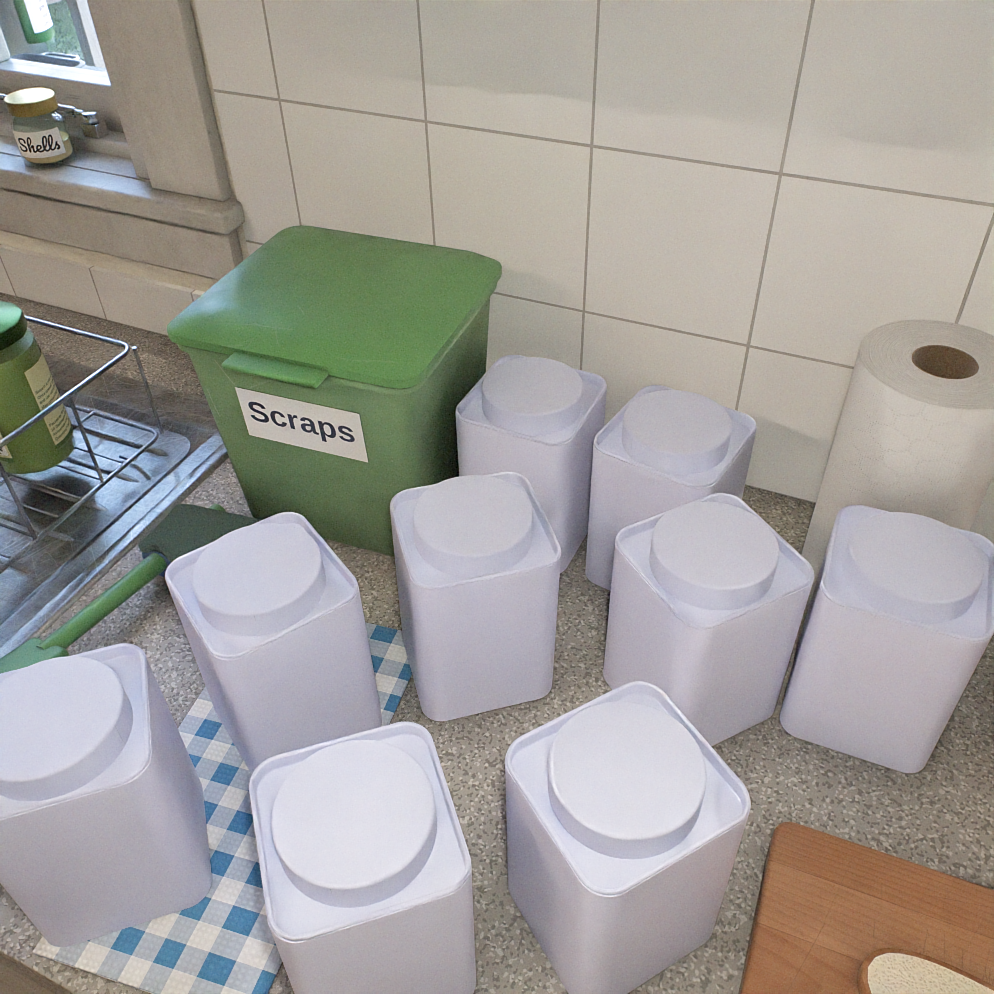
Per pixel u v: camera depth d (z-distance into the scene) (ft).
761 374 2.625
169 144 2.975
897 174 2.151
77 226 3.411
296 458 2.511
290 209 2.973
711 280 2.511
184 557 2.004
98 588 2.608
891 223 2.224
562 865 1.518
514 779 1.599
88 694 1.687
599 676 2.345
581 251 2.624
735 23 2.098
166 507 2.843
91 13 2.856
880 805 2.063
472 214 2.699
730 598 1.889
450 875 1.500
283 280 2.421
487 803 2.084
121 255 3.408
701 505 2.058
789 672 2.344
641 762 1.573
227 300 2.352
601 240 2.576
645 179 2.414
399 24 2.435
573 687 2.321
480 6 2.317
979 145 2.044
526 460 2.368
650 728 1.624
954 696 1.928
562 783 1.546
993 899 1.828
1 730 1.633
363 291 2.369
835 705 2.073
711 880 1.632
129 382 3.362
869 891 1.845
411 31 2.433
